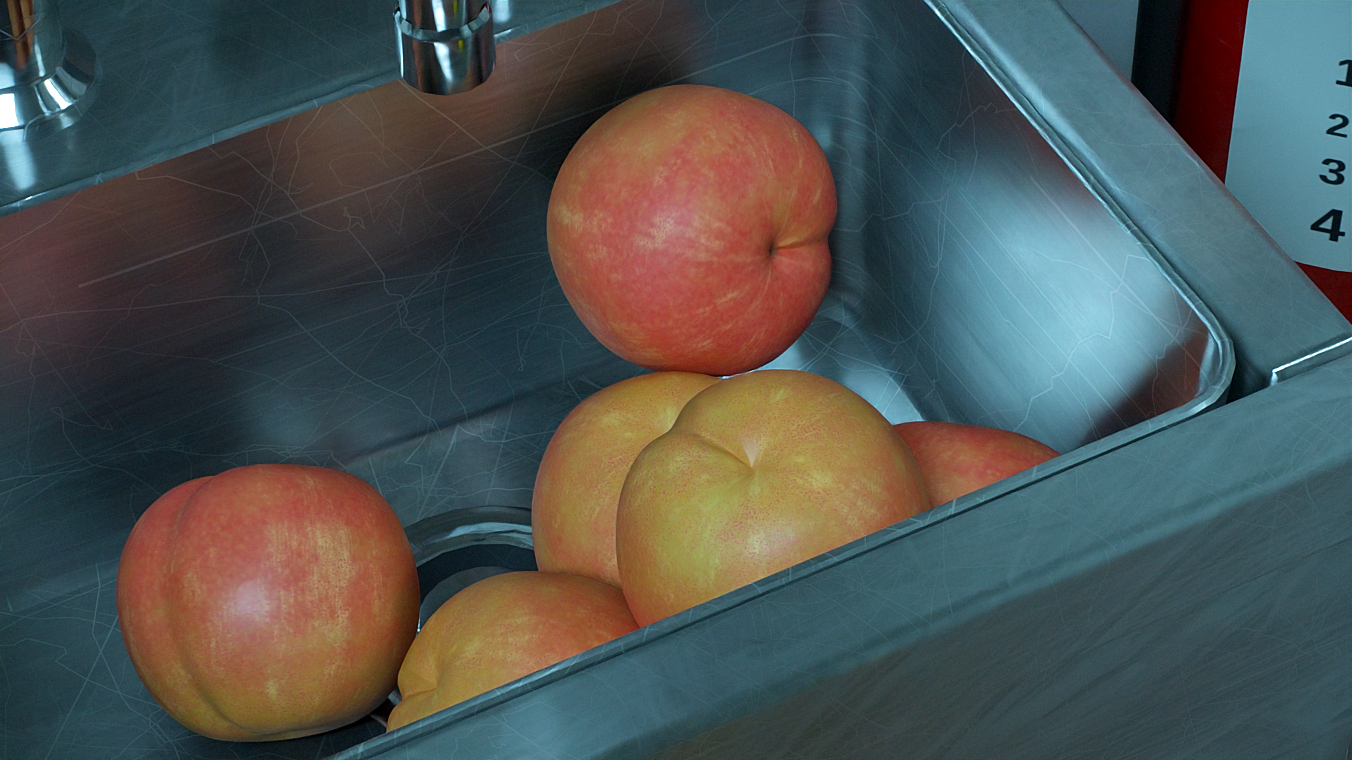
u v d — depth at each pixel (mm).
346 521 932
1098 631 859
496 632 897
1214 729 927
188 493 947
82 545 1016
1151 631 878
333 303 1003
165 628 930
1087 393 964
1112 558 840
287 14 978
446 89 824
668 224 952
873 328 1080
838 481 868
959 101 980
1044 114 946
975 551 838
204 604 919
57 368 969
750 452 877
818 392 886
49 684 993
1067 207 940
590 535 948
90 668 997
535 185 1011
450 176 994
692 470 875
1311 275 1160
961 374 1036
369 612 930
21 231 933
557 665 818
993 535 841
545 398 1065
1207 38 1123
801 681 814
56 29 941
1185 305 897
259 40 971
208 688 927
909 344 1064
